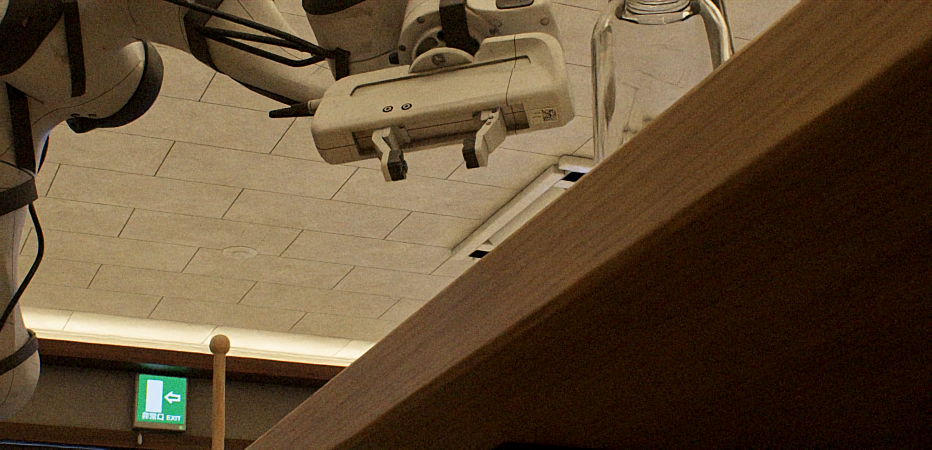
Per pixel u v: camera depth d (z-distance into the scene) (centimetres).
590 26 421.7
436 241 573.2
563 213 40.6
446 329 47.2
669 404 50.2
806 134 30.9
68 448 655.3
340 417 55.7
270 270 599.4
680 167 35.2
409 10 126.6
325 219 550.7
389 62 133.0
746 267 38.0
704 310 41.1
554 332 42.7
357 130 118.7
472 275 45.8
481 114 116.2
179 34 146.7
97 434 656.5
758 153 32.3
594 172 39.2
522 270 42.6
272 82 146.4
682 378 47.3
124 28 151.6
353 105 120.5
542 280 41.3
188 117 470.4
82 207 536.0
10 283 157.4
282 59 137.4
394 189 526.1
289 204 536.9
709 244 36.4
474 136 114.5
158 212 541.6
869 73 29.1
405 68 122.7
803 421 52.6
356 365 54.7
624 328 42.4
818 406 50.8
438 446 55.0
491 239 566.8
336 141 119.5
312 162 503.7
